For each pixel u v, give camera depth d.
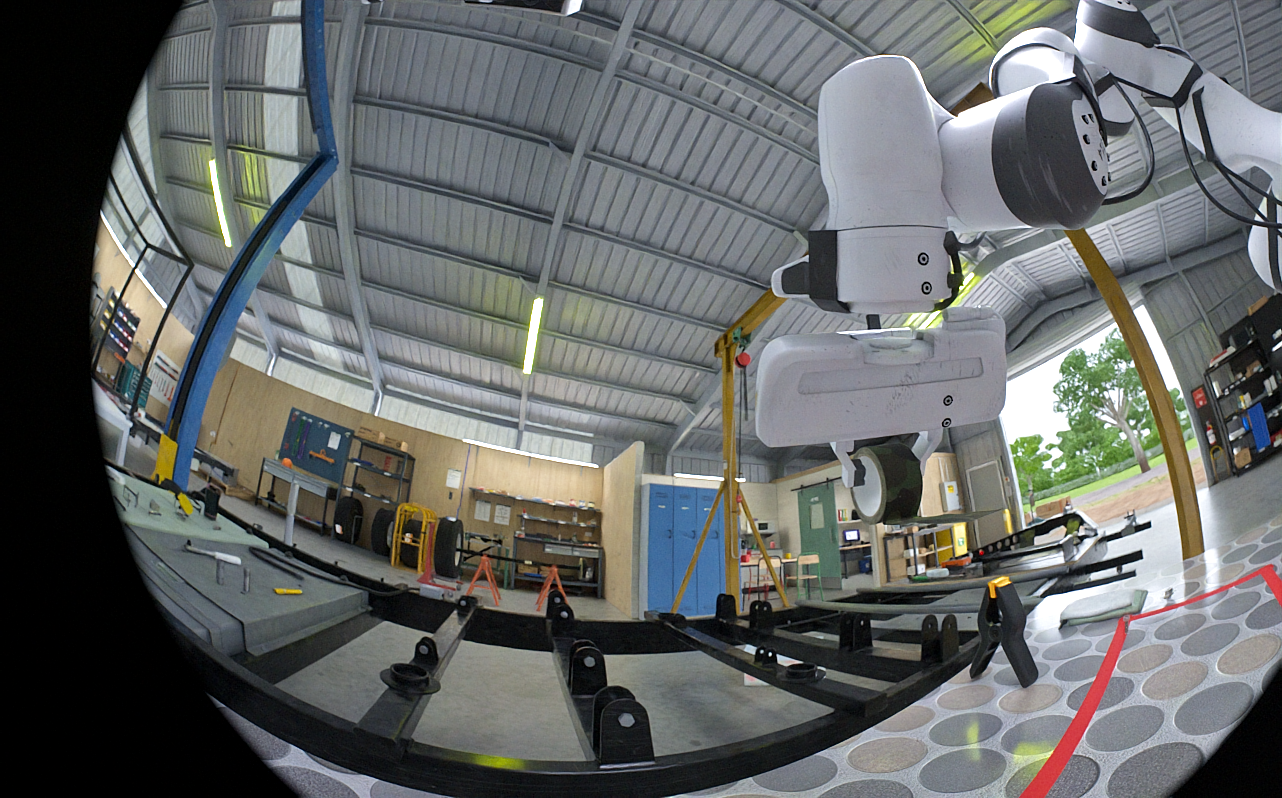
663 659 2.266
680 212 4.232
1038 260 5.190
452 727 0.677
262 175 2.174
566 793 0.253
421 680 0.352
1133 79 0.229
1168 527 2.132
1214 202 0.167
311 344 4.280
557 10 0.179
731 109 3.482
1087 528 2.227
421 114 2.677
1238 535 0.797
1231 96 0.111
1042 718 0.139
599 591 4.991
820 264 0.251
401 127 2.738
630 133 3.474
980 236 0.292
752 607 1.599
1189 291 3.429
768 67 3.000
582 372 5.902
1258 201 1.731
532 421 6.648
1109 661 0.165
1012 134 0.170
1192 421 3.075
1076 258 4.819
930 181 0.212
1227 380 2.627
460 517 4.914
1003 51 0.288
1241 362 2.358
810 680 0.694
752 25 2.581
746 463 8.529
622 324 5.283
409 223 3.537
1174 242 3.508
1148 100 0.237
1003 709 0.185
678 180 3.940
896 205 0.211
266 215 1.529
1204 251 3.152
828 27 2.491
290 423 3.625
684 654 2.432
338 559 2.395
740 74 3.038
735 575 3.147
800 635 1.331
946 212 0.247
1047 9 1.666
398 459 4.739
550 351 5.452
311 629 0.408
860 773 0.154
